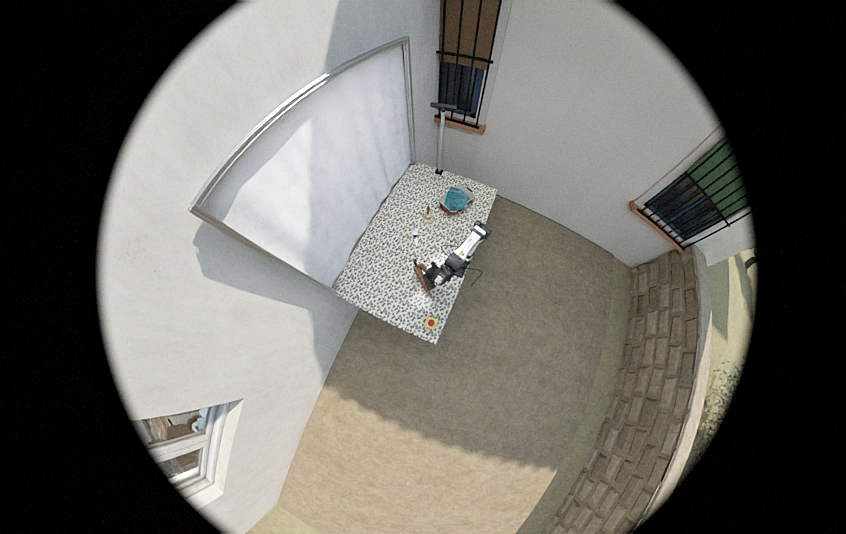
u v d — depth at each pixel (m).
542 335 1.972
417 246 1.400
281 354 1.036
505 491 1.414
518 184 2.200
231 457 0.634
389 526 1.261
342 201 1.047
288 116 0.495
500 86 1.253
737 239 0.651
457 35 0.917
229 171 0.402
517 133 1.610
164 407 0.291
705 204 0.809
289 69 0.402
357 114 0.801
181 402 0.375
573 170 1.635
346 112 0.734
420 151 1.824
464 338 1.982
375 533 1.207
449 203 1.463
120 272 0.168
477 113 1.576
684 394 0.795
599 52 0.608
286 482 1.378
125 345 0.179
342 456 1.571
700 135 0.501
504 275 2.184
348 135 0.826
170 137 0.203
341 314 1.708
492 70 1.129
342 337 1.914
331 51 0.480
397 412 1.754
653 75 0.480
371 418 1.729
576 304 2.067
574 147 1.417
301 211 0.791
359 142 0.940
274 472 1.152
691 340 0.951
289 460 1.433
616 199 1.585
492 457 1.573
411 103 1.091
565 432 1.607
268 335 0.885
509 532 1.172
